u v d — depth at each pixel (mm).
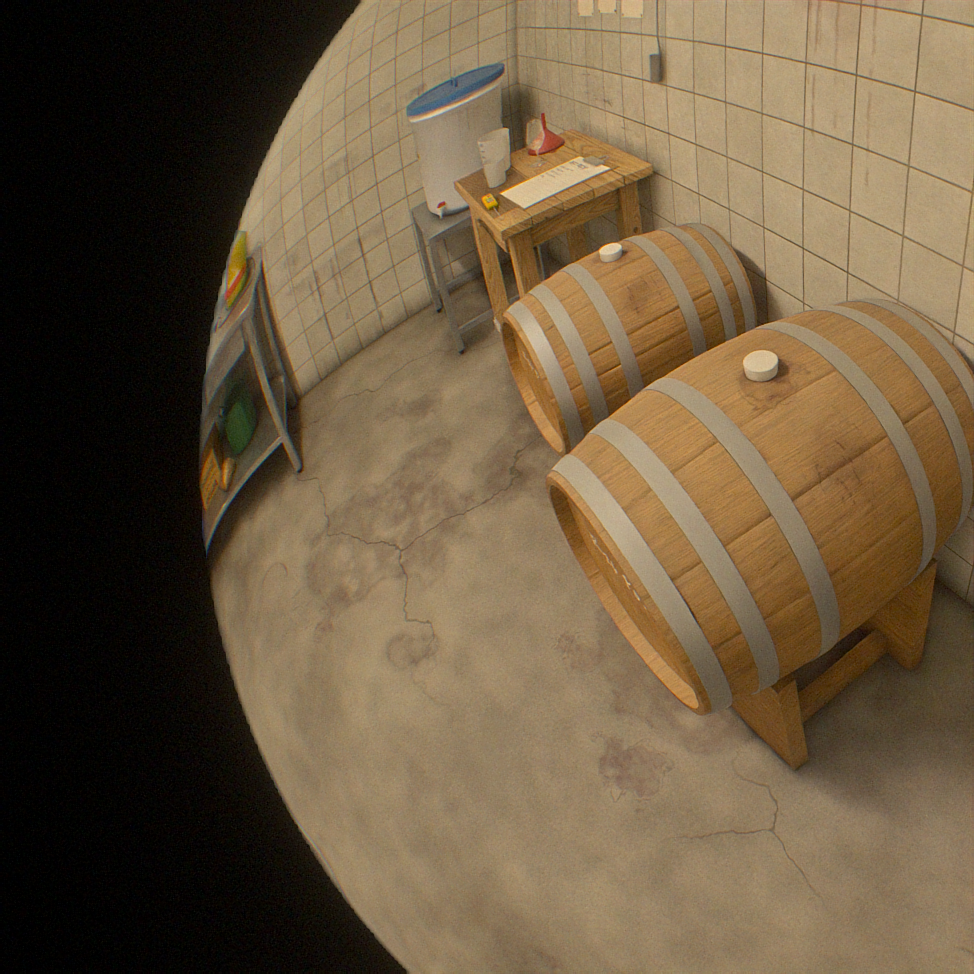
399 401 2181
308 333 2048
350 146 1771
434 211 2084
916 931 1232
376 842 1043
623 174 1754
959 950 1204
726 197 1685
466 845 1164
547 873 1183
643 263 1476
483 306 2637
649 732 1495
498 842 1201
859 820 1411
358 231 2075
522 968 966
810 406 1075
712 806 1391
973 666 1715
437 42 1854
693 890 1238
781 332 1189
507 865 1164
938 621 1800
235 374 1604
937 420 1200
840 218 1436
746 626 983
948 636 1770
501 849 1190
